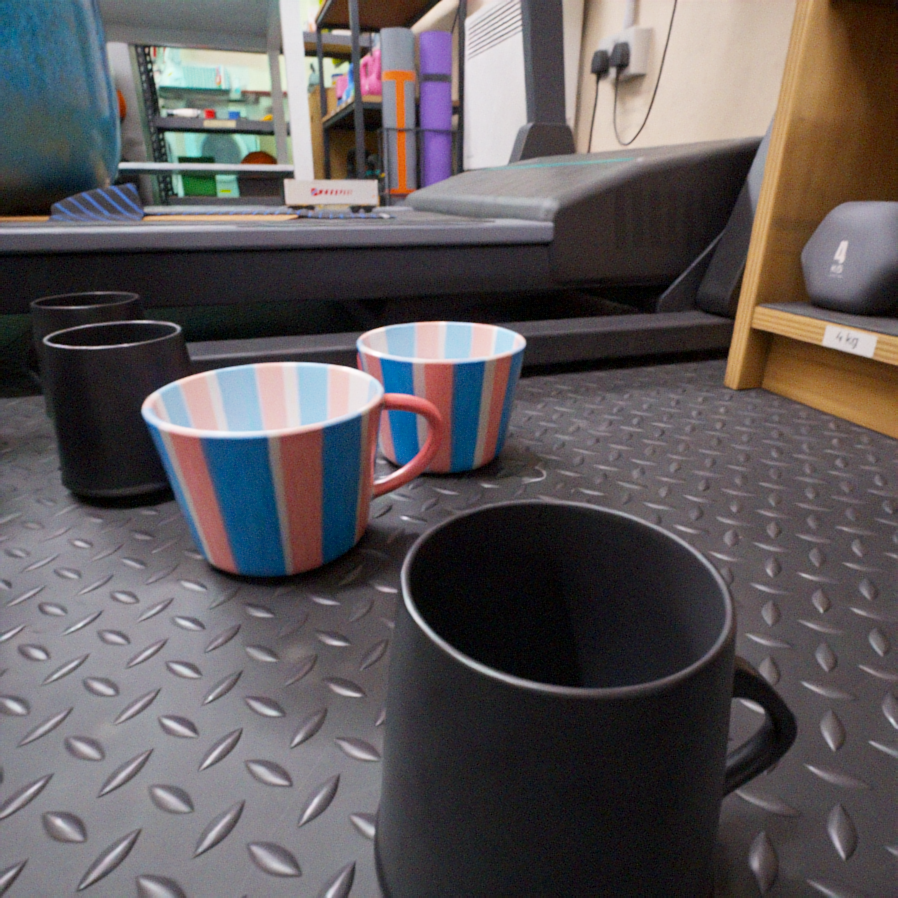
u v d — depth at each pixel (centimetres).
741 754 17.4
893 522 35.6
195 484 26.9
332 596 28.8
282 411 35.8
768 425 50.3
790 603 28.6
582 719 10.8
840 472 41.9
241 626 26.8
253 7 208.7
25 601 28.4
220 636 26.2
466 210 84.8
